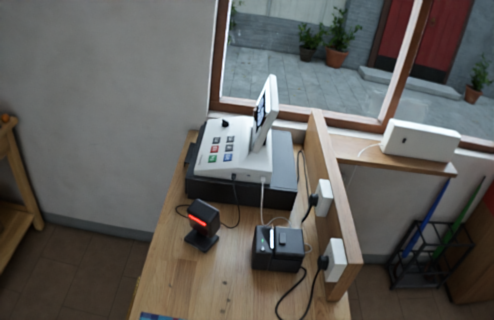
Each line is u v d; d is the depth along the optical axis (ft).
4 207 6.135
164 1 4.019
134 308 2.662
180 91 4.803
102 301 5.505
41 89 4.788
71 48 4.388
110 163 5.646
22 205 6.494
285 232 3.258
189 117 5.059
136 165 5.648
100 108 4.993
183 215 3.695
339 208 3.159
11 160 5.330
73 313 5.154
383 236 6.563
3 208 6.105
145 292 2.820
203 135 4.458
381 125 5.272
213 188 3.778
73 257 6.158
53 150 5.523
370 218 6.242
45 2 3.945
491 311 6.049
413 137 4.662
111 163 5.645
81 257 6.204
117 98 4.885
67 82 4.720
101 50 4.420
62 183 6.001
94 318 5.182
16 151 5.356
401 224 6.344
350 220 3.038
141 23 4.196
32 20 4.092
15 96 4.859
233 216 3.793
